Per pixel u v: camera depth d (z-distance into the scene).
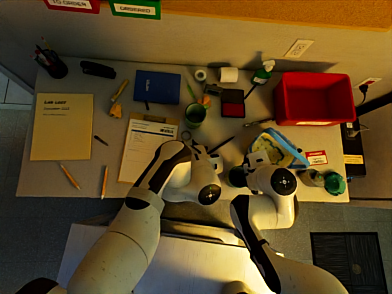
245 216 0.592
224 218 1.855
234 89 1.095
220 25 0.849
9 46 1.004
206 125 1.053
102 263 0.372
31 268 1.657
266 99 1.109
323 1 0.721
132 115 1.026
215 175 0.646
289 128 1.090
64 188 0.939
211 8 0.754
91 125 0.995
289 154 0.996
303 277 0.449
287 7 0.745
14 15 0.828
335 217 1.945
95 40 0.948
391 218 1.991
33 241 1.692
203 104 1.054
